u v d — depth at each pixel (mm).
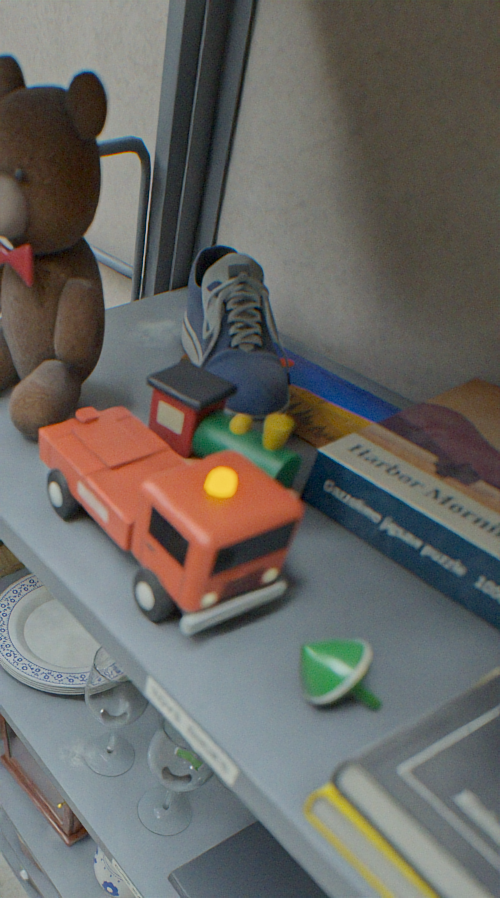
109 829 762
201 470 401
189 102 695
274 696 416
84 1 761
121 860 738
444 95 511
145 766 814
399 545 482
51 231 495
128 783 799
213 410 507
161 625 455
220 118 676
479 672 427
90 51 787
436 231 560
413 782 303
